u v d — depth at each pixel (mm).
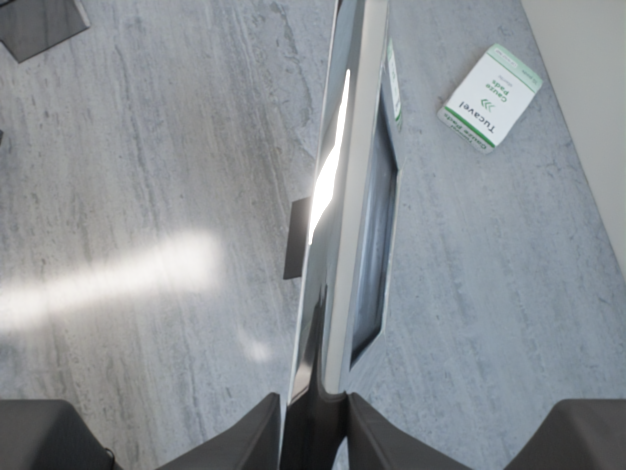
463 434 475
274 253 481
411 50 551
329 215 112
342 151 113
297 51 528
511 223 528
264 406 114
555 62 558
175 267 463
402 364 479
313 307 110
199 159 487
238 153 495
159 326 450
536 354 503
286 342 466
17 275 440
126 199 468
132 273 456
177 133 489
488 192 531
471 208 524
